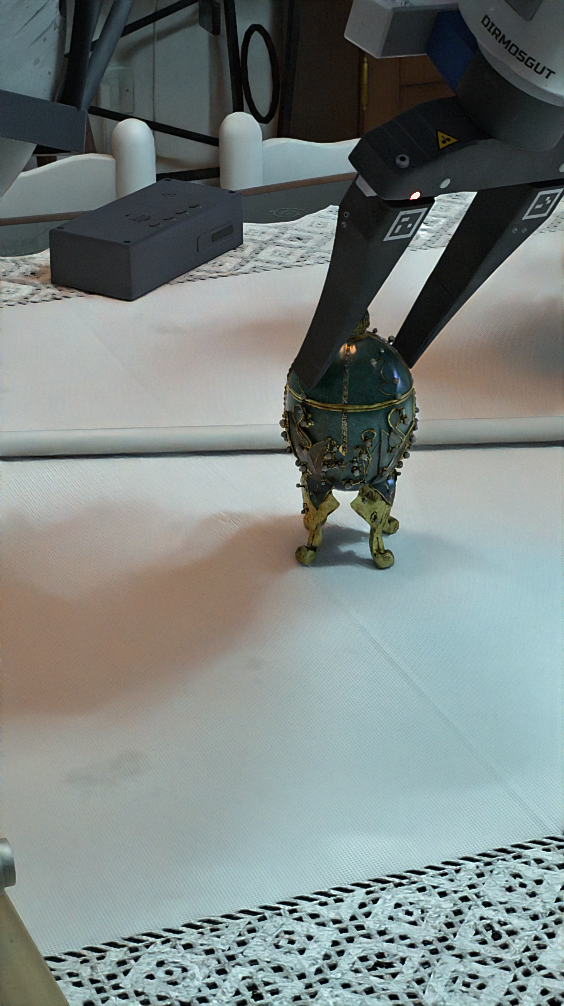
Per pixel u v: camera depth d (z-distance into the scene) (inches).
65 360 55.75
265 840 36.72
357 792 38.01
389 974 33.45
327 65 142.94
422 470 49.80
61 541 46.64
